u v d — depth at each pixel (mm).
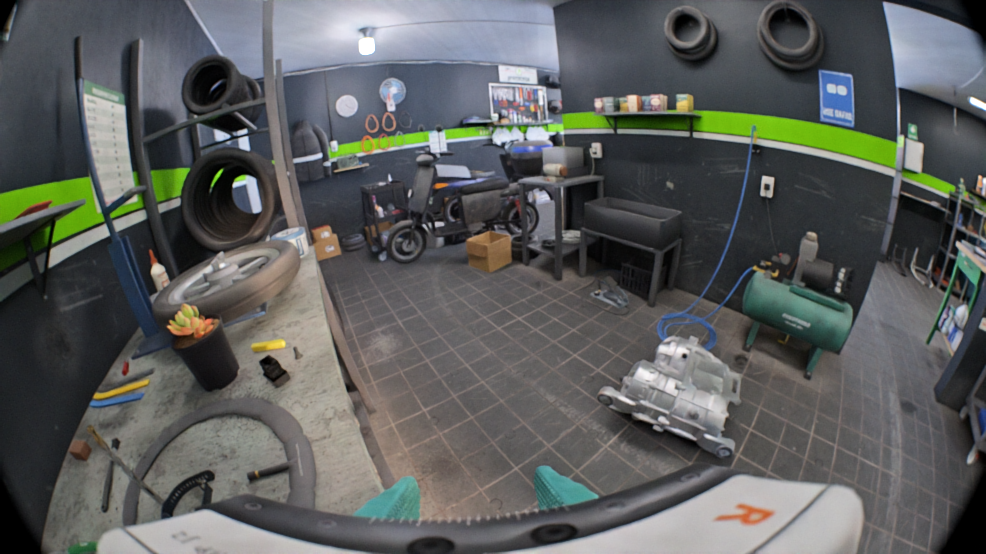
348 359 1140
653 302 1869
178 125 610
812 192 1047
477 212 2945
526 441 1103
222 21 1095
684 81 1523
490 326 1911
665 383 983
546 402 1292
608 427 1105
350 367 1154
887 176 585
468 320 1995
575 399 1285
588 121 2319
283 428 271
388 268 2942
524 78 4502
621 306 1926
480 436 1147
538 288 2317
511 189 2995
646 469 877
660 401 951
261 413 288
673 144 1772
